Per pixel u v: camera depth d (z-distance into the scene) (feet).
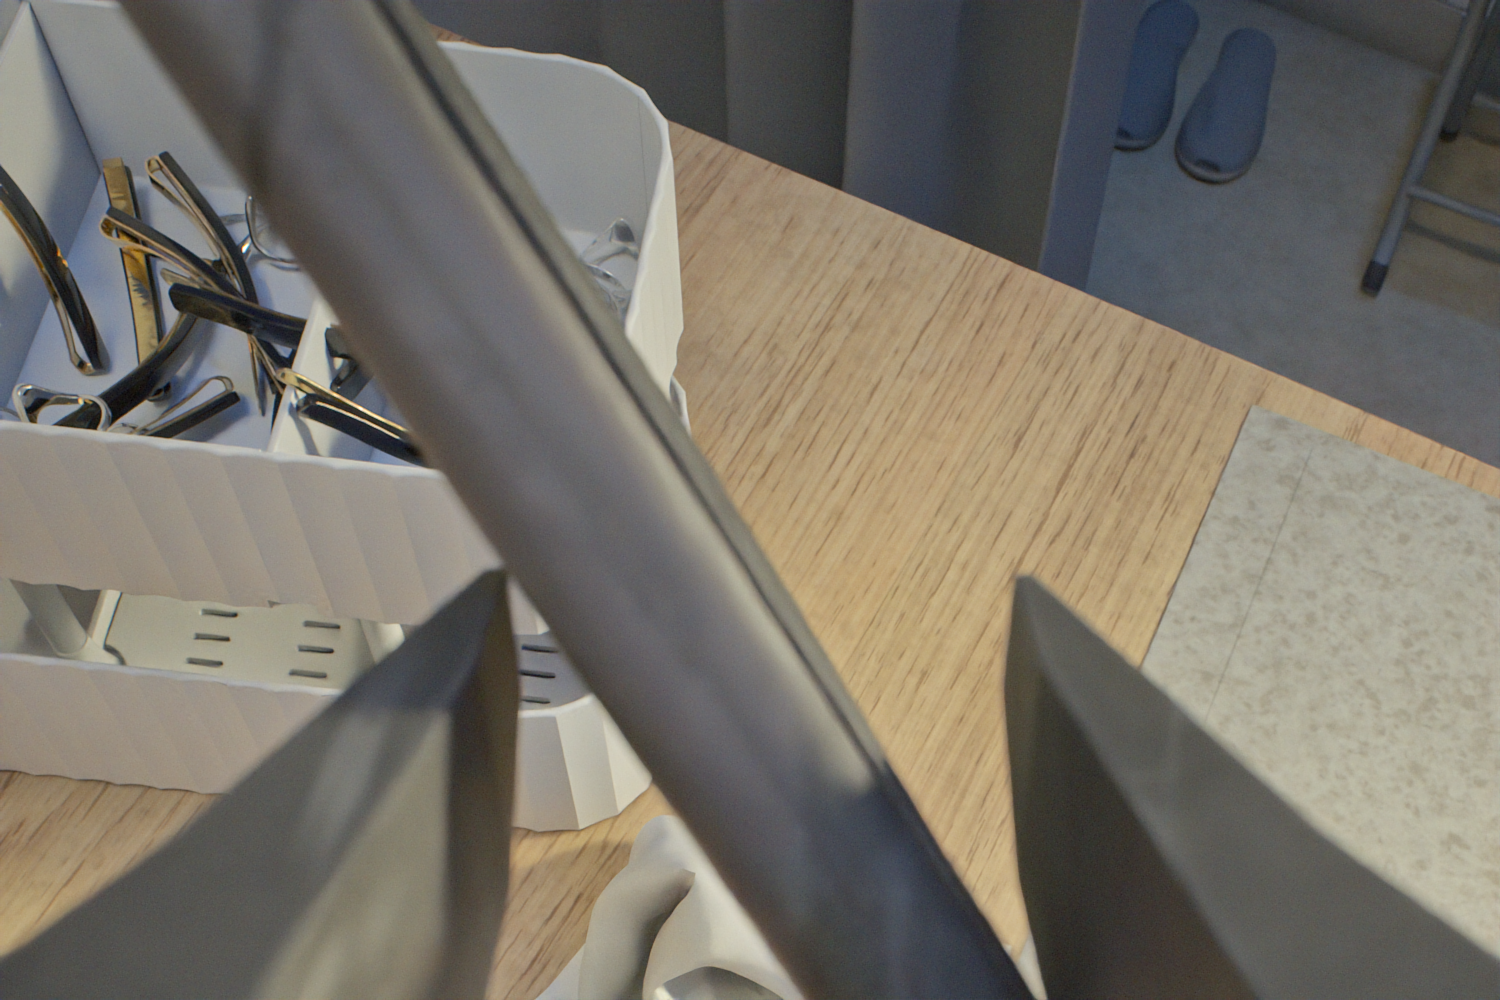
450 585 1.390
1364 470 2.061
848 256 2.118
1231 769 0.328
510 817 0.389
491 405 0.314
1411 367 5.866
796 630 0.339
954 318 2.094
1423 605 1.988
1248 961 0.275
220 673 1.717
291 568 1.384
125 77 1.497
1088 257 3.816
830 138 3.376
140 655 1.716
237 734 1.625
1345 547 2.011
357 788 0.304
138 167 1.587
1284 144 6.247
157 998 0.252
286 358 1.478
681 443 0.328
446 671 0.343
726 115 3.501
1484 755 1.913
